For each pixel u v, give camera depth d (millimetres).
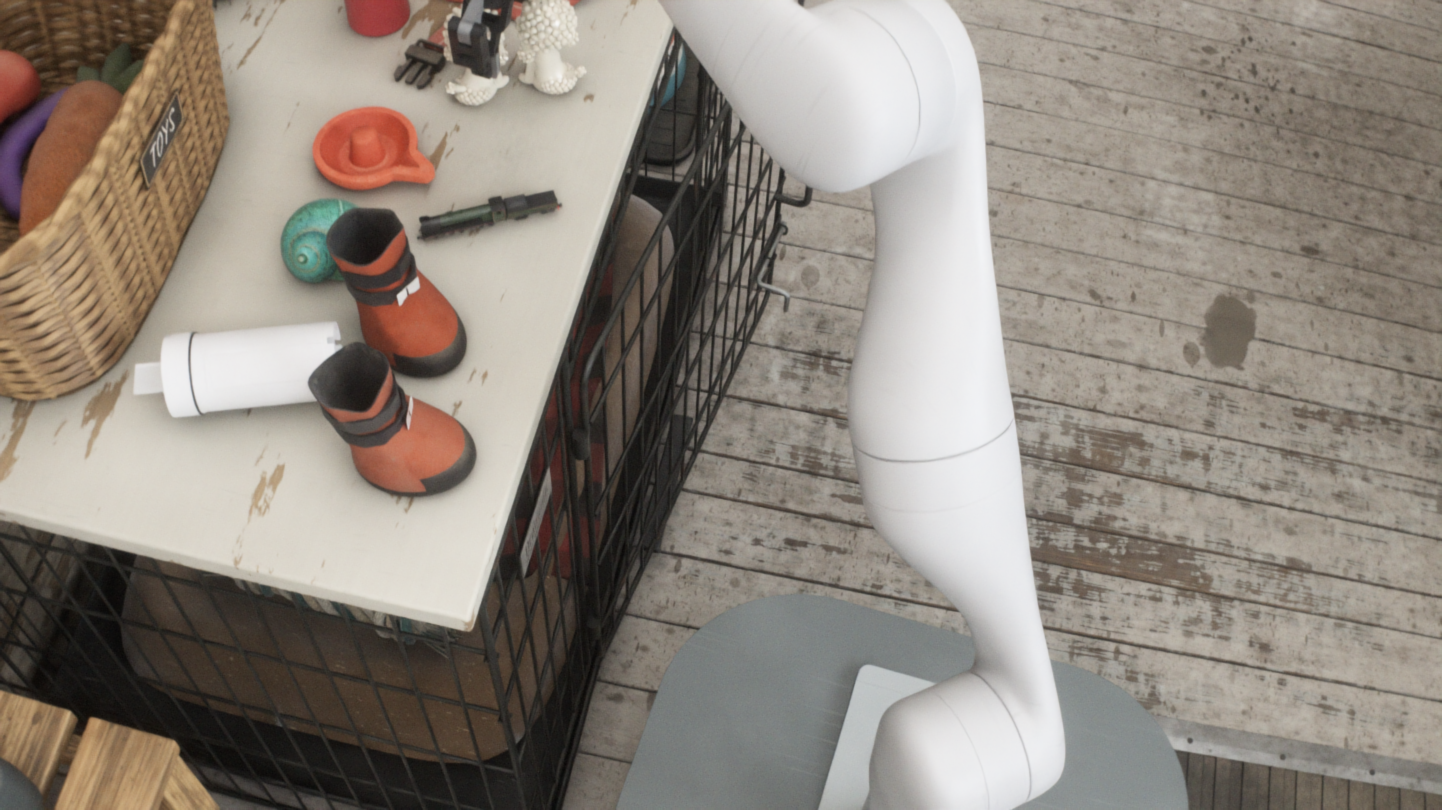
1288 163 2035
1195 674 1597
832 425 1756
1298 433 1780
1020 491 818
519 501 1606
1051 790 1205
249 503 935
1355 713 1576
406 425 908
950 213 761
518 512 1598
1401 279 1932
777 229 1624
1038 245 1923
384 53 1163
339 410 865
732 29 709
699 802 1189
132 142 914
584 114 1131
